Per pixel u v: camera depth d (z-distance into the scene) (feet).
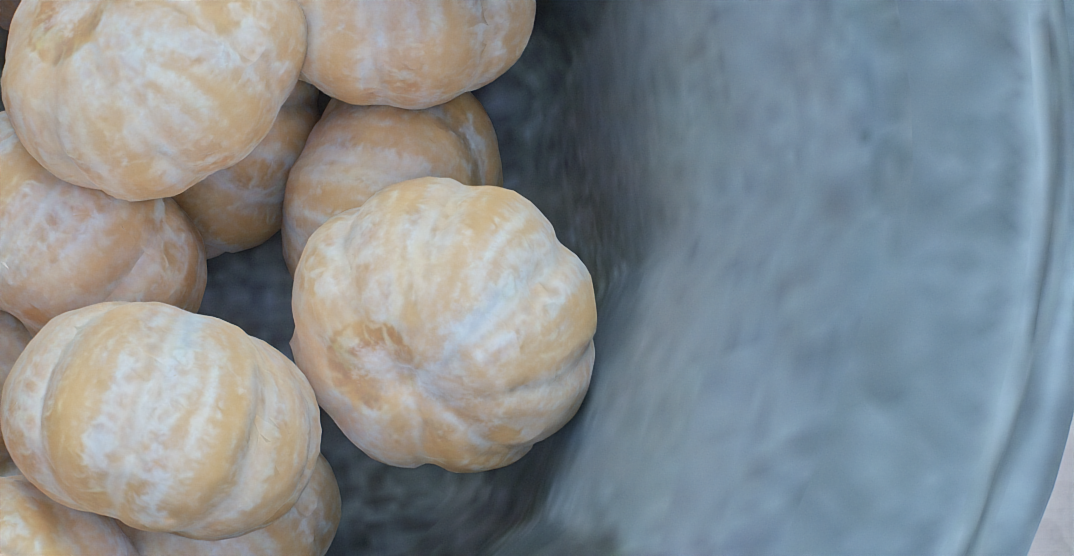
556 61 1.380
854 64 1.007
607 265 1.305
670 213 1.168
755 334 1.022
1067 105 0.933
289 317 1.482
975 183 0.957
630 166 1.233
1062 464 2.025
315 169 1.288
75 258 1.200
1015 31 0.964
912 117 0.980
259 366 1.124
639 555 1.029
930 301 0.950
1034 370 0.907
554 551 1.127
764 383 0.999
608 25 1.261
